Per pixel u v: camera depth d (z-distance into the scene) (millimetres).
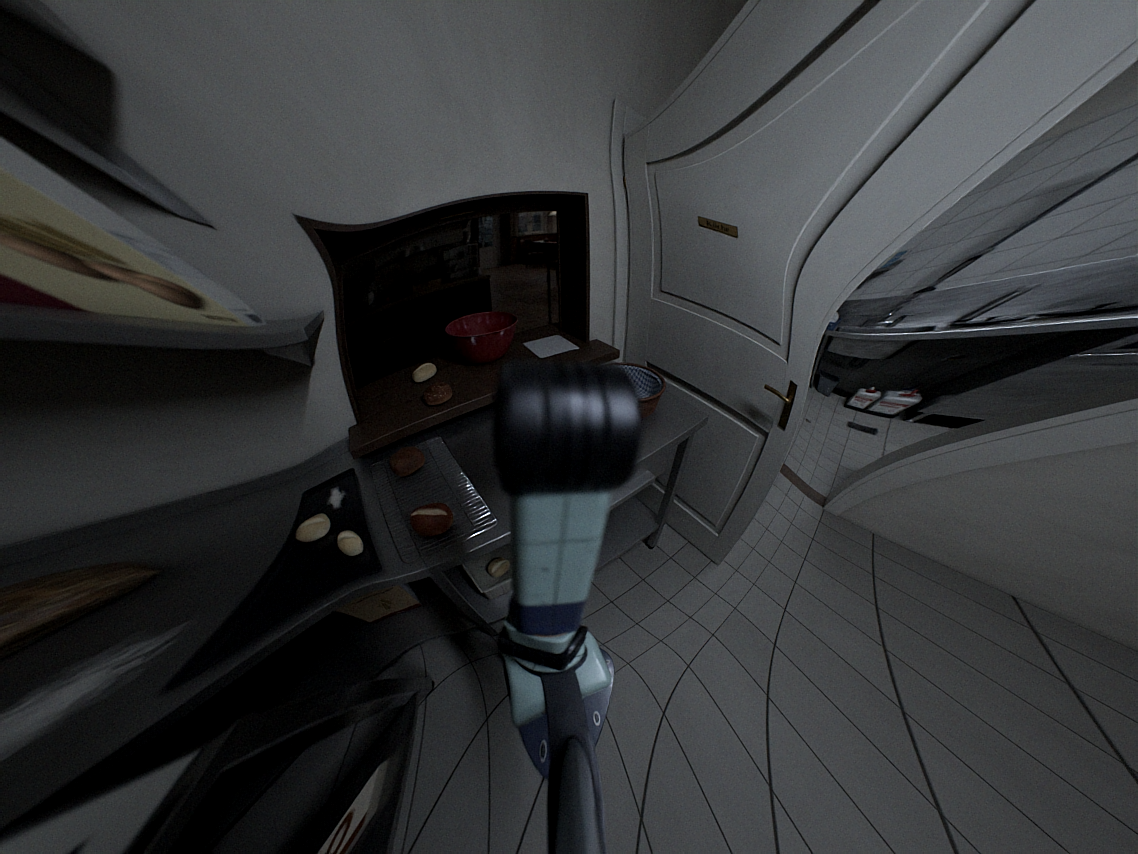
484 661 962
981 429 1088
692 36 893
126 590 539
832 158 542
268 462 713
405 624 895
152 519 669
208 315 445
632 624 1183
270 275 549
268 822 795
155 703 422
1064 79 454
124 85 465
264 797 817
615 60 767
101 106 465
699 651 950
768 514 1610
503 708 825
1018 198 2241
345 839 644
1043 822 857
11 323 358
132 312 430
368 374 2865
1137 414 956
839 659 957
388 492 773
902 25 508
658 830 717
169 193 487
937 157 489
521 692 406
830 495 1521
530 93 667
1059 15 456
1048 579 1164
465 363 1249
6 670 497
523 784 741
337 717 546
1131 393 972
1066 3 454
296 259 555
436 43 562
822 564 1210
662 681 873
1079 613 1176
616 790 735
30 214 391
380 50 531
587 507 237
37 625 507
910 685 955
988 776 877
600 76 755
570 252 1223
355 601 747
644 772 751
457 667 921
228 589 513
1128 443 985
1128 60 441
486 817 726
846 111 533
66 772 403
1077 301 2234
